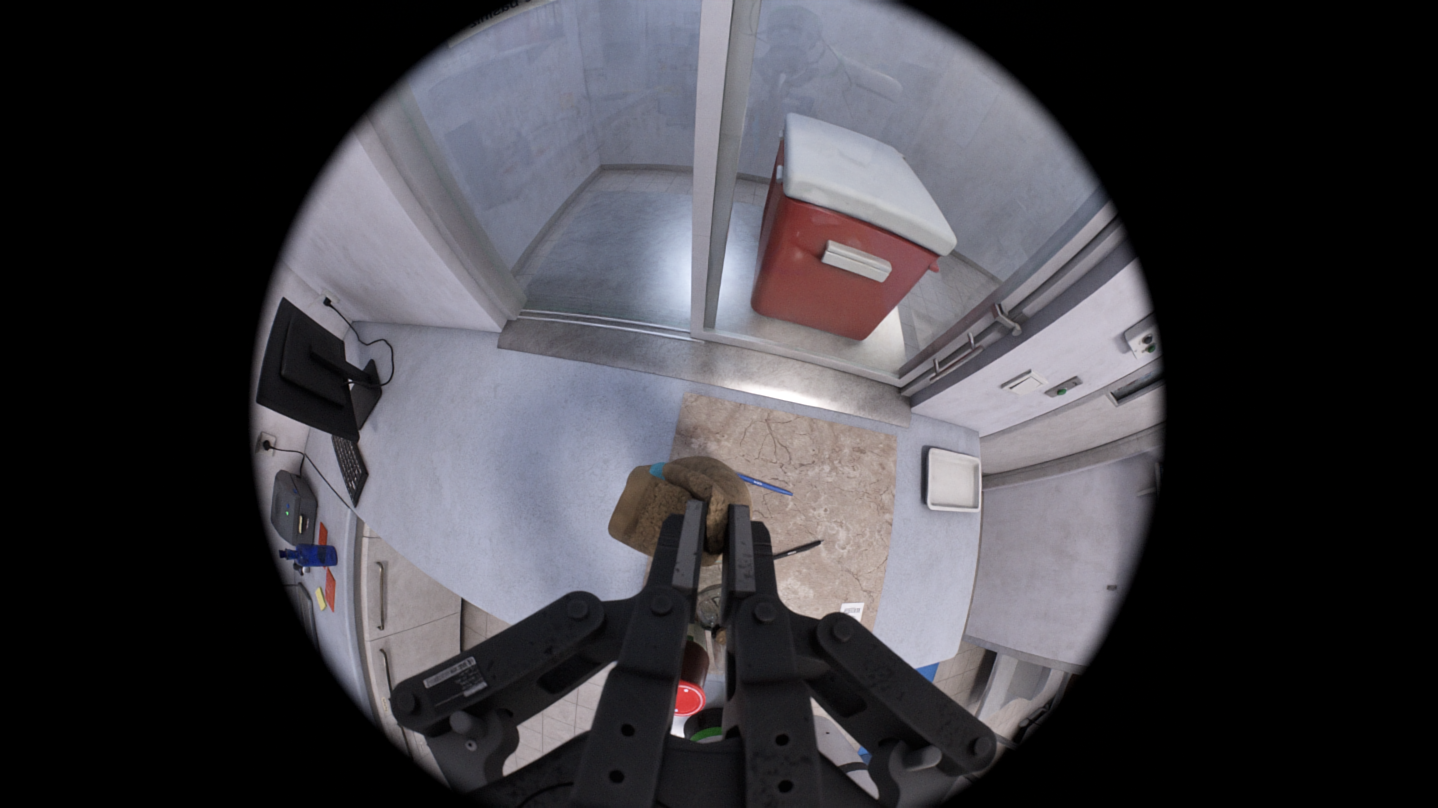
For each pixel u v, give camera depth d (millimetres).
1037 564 755
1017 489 1067
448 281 401
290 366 184
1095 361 197
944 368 446
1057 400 335
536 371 567
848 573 468
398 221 231
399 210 211
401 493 447
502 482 488
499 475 492
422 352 568
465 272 410
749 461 530
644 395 563
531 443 518
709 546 87
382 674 317
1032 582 739
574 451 519
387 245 275
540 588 430
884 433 563
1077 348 207
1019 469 1006
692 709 215
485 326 574
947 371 408
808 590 457
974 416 522
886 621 436
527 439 520
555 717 881
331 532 355
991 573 1061
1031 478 911
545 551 455
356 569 395
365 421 484
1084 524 535
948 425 584
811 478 525
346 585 319
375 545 502
